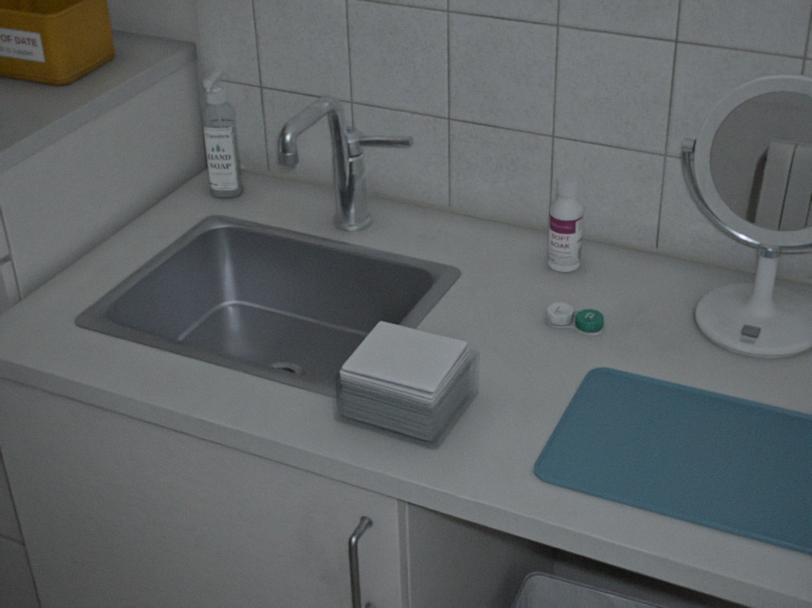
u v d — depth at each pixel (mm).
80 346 1450
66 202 1607
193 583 1519
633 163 1558
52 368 1412
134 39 1804
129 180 1720
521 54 1553
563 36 1515
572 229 1532
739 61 1431
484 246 1631
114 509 1516
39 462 1539
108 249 1651
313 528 1362
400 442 1279
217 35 1753
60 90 1639
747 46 1418
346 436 1290
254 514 1397
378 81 1669
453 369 1282
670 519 1168
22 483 1580
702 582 1119
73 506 1554
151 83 1712
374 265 1616
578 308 1493
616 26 1478
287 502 1360
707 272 1558
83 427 1461
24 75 1661
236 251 1715
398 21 1609
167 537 1495
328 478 1309
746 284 1502
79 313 1513
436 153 1685
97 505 1529
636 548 1136
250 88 1774
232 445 1322
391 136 1598
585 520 1169
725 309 1447
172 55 1743
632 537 1148
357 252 1622
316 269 1666
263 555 1427
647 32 1464
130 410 1372
